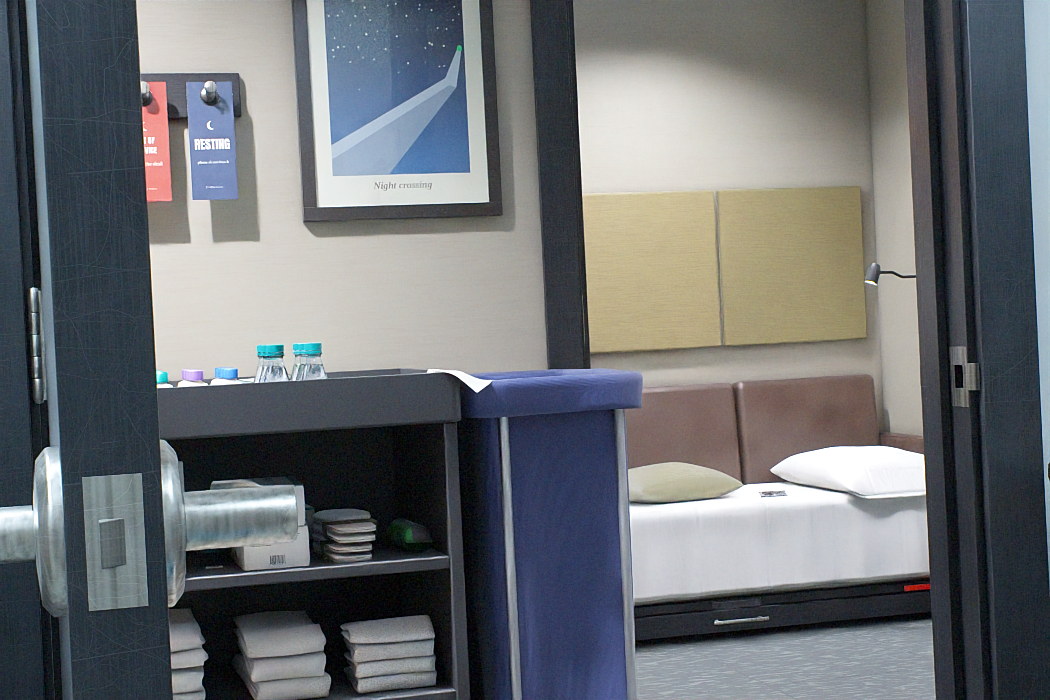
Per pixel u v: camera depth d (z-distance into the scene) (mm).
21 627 1793
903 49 6837
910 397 6925
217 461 3508
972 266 2089
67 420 786
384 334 3653
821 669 5516
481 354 3708
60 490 816
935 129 2134
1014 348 2089
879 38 7026
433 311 3680
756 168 7006
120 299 792
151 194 3477
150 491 796
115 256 792
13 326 1791
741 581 6071
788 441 6913
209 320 3560
